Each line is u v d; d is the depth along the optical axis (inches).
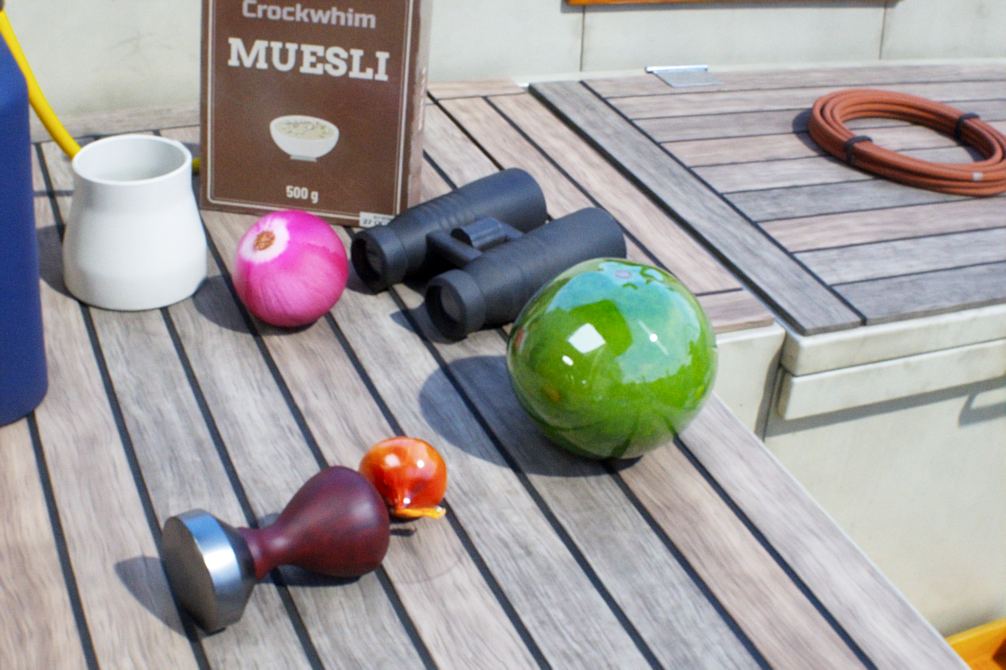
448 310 36.23
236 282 35.45
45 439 31.18
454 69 53.34
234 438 31.93
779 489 31.87
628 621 27.74
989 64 61.60
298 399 33.51
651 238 42.45
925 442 43.94
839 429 41.89
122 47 47.96
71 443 31.15
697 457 32.76
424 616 27.33
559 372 30.09
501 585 28.34
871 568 29.56
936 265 42.70
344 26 38.45
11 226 29.37
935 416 43.50
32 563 27.49
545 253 37.01
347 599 27.57
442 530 29.71
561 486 31.40
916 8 60.66
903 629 27.86
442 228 38.28
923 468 44.58
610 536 29.98
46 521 28.69
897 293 40.78
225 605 25.29
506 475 31.59
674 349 30.05
